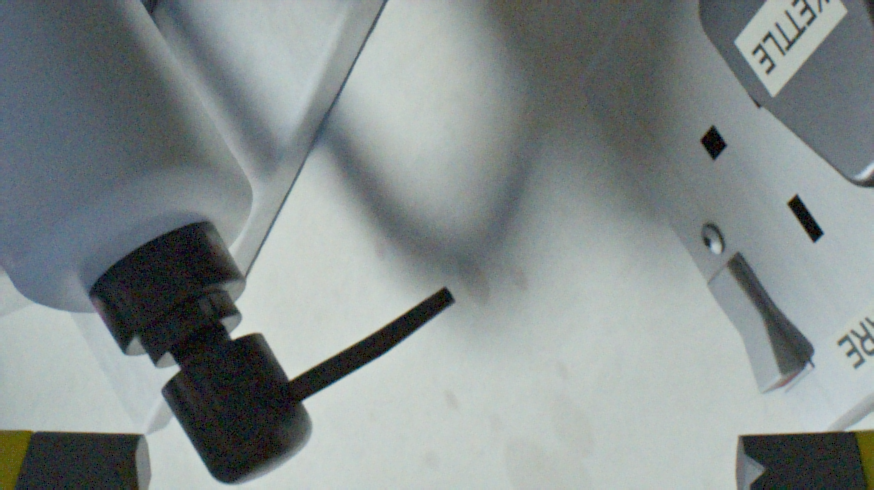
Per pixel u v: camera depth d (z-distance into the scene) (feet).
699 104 1.376
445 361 2.202
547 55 1.809
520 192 1.937
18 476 0.631
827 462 0.607
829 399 1.371
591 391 1.960
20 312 3.494
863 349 1.317
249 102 2.241
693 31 1.352
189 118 1.744
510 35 1.849
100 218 1.658
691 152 1.404
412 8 1.981
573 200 1.861
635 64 1.423
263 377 1.705
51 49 1.697
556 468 2.077
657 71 1.404
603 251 1.850
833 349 1.345
